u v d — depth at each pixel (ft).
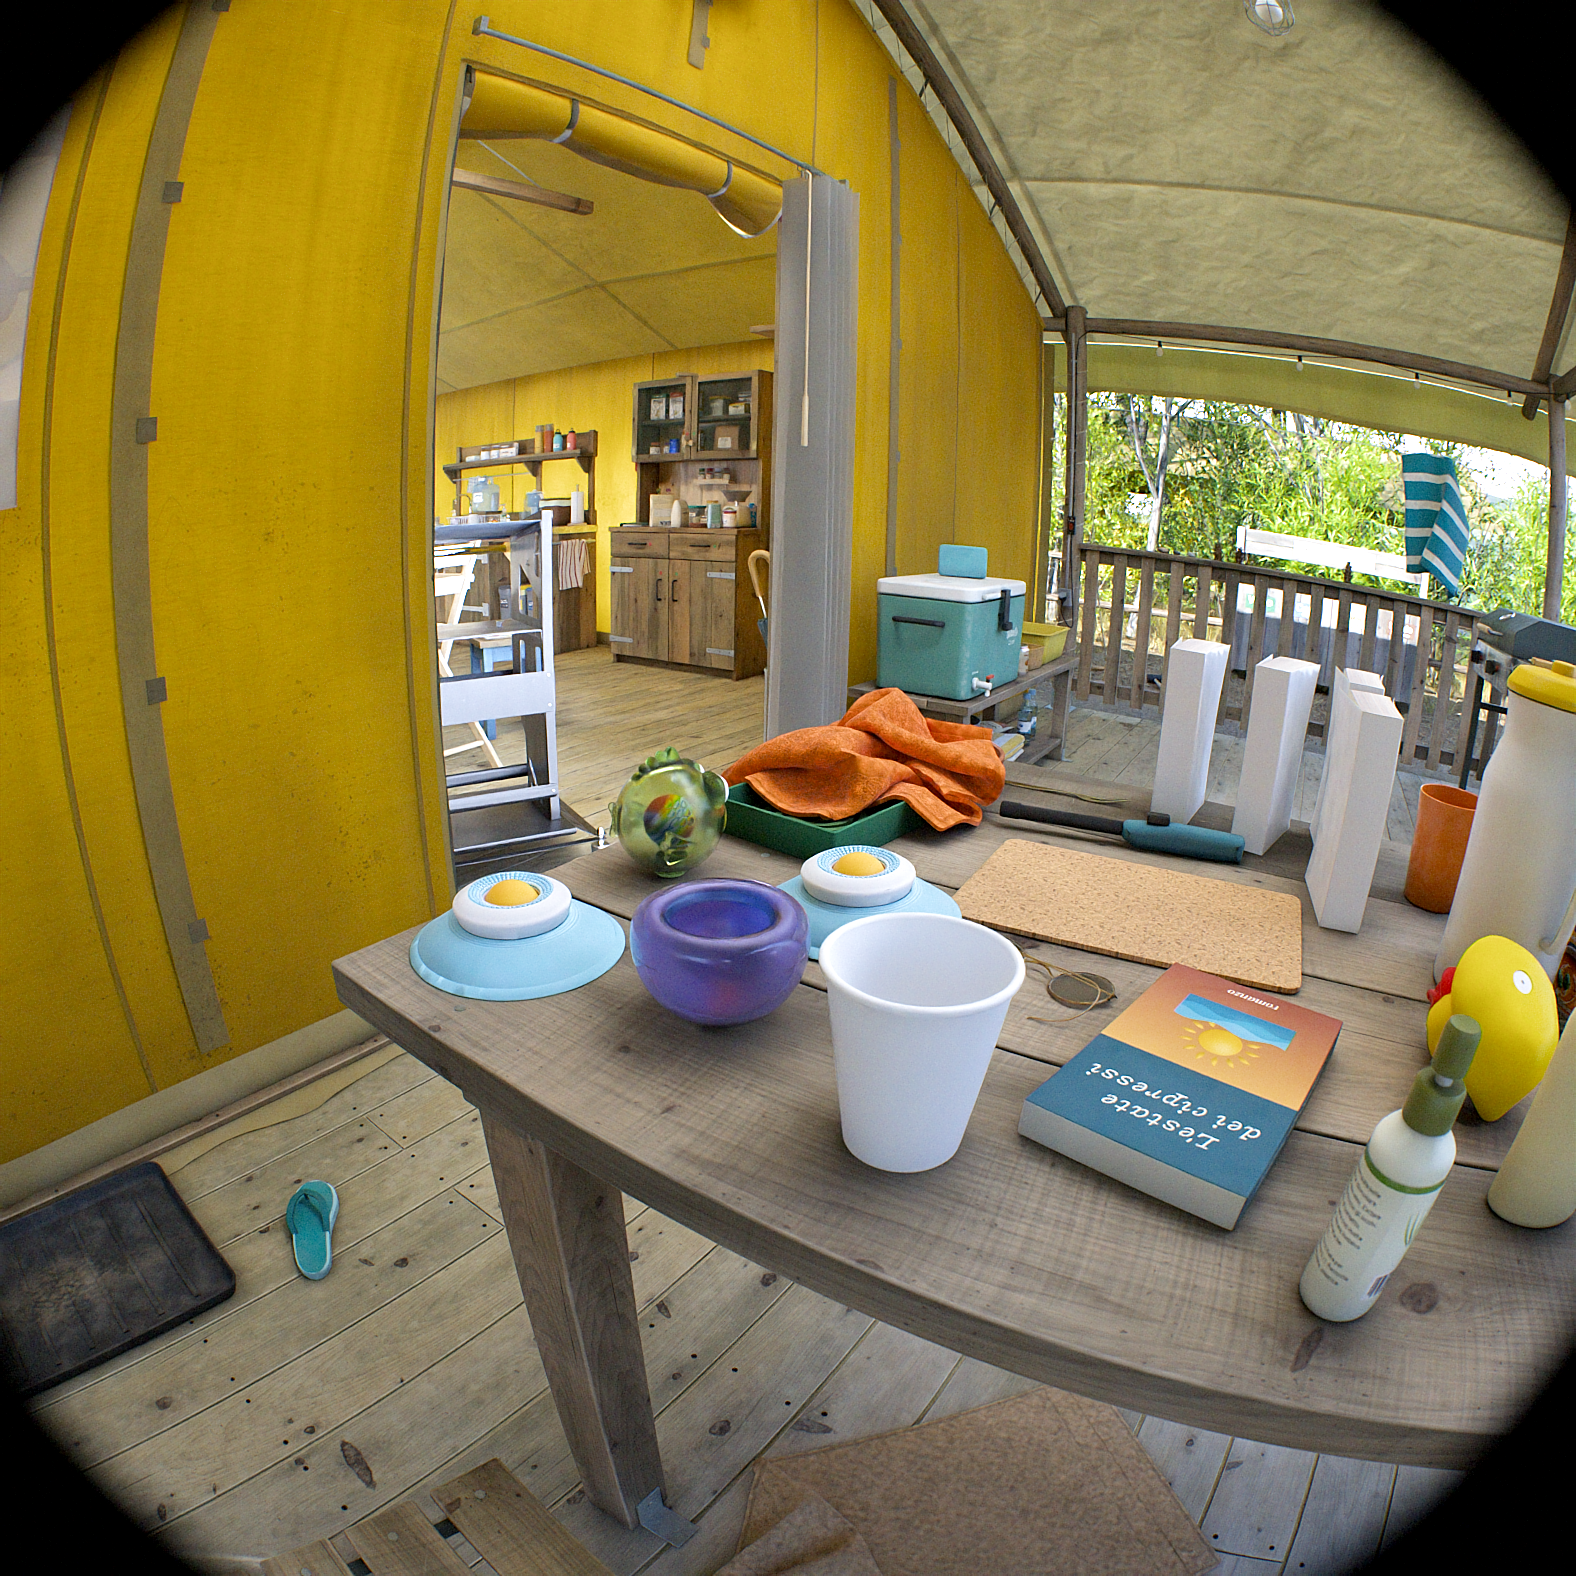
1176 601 14.014
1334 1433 0.695
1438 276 8.541
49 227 2.498
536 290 16.137
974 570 9.756
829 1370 3.249
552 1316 1.991
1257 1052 1.385
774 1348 3.375
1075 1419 2.852
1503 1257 0.838
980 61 8.454
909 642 9.144
